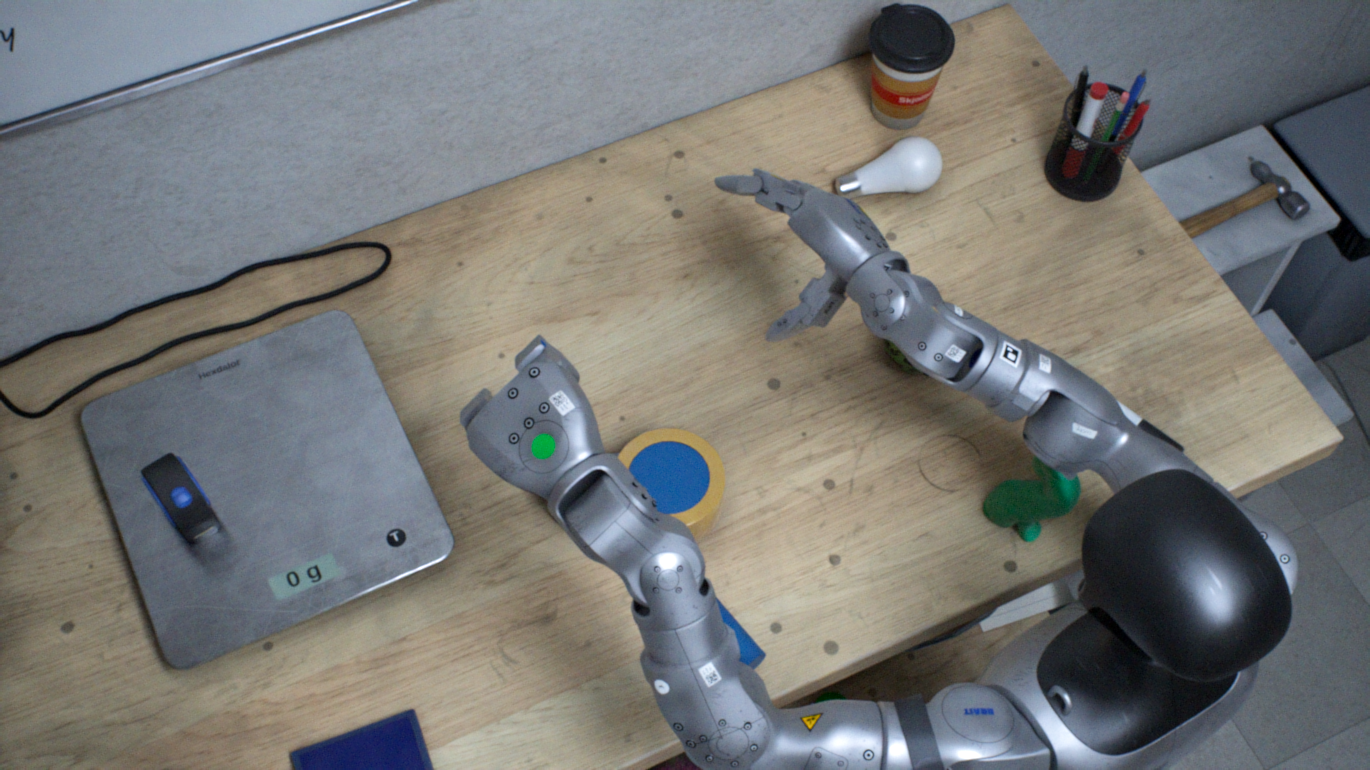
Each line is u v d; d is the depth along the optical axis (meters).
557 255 1.596
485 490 1.461
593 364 1.533
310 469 1.433
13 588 1.398
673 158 1.663
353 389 1.476
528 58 1.509
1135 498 1.023
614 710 1.359
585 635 1.393
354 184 1.546
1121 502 1.025
